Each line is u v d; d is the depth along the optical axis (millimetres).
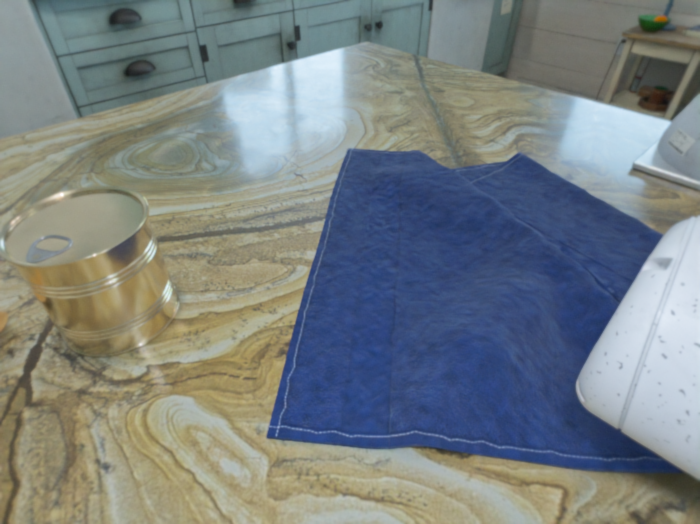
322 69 958
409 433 300
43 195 562
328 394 335
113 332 353
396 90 857
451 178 539
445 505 278
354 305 407
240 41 1680
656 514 274
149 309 366
